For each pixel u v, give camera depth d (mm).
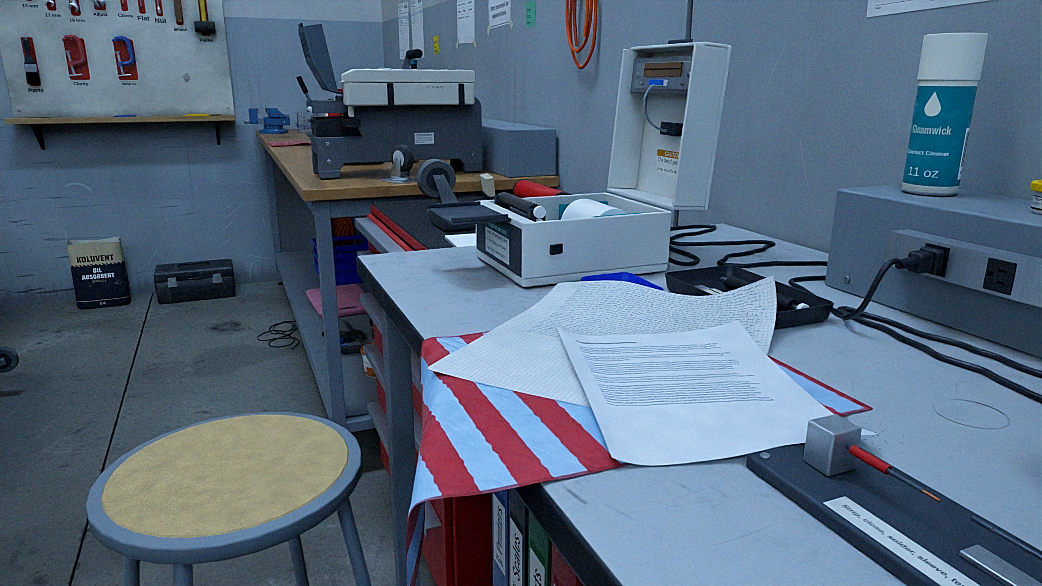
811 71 1207
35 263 3773
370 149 2070
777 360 738
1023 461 545
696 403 635
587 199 1144
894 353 760
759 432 579
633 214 1021
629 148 1210
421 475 515
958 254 784
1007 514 479
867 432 559
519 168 2103
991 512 481
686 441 568
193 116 3707
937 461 545
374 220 1808
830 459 496
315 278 3603
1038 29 869
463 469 524
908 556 417
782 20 1255
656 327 827
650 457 544
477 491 496
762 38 1305
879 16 1073
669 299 888
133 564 1033
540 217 985
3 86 3518
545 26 2139
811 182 1233
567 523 470
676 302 881
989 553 414
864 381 689
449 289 984
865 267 940
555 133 2118
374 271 1075
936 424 604
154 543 828
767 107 1312
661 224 1043
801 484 491
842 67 1146
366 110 2036
